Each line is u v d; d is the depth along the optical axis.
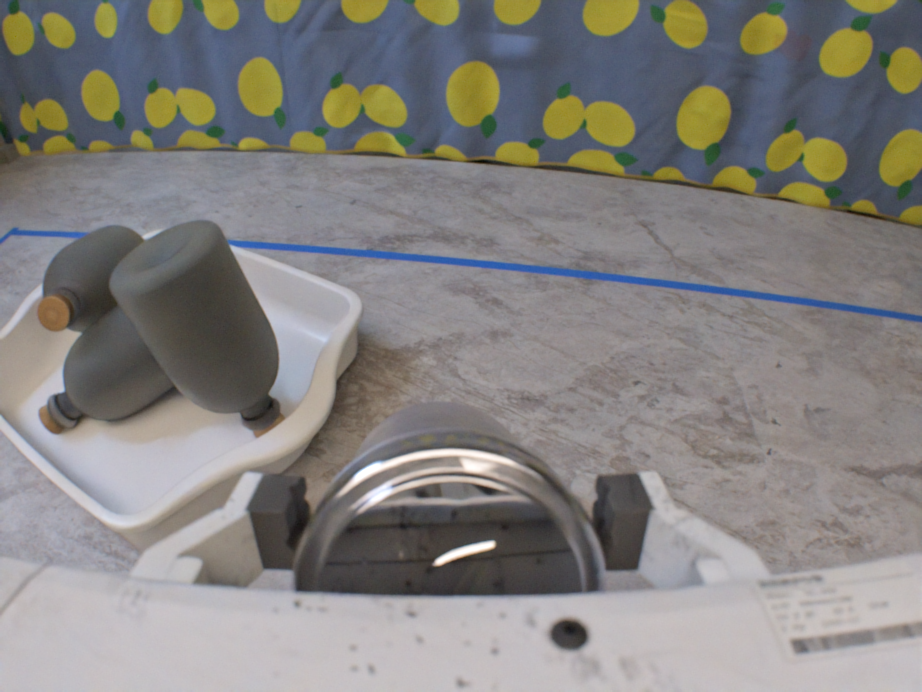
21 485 0.345
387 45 0.656
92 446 0.365
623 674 0.070
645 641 0.075
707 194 0.694
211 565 0.108
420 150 0.740
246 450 0.313
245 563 0.117
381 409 0.416
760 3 0.551
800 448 0.391
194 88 0.719
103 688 0.063
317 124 0.730
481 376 0.443
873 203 0.680
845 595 0.078
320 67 0.678
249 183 0.691
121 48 0.681
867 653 0.067
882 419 0.411
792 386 0.439
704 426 0.408
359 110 0.722
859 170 0.653
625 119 0.671
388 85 0.692
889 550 0.322
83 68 0.709
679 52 0.605
